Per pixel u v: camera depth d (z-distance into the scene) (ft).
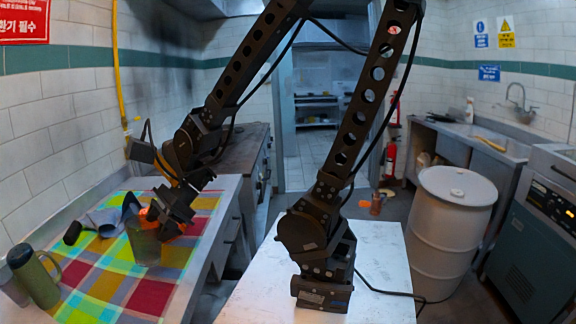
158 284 1.278
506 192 2.884
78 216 1.996
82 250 1.485
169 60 4.640
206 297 3.357
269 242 1.674
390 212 6.513
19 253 0.719
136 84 3.460
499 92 4.258
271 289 1.238
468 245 2.618
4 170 1.072
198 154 1.245
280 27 0.834
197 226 1.964
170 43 4.578
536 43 2.513
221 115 1.146
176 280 1.333
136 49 3.343
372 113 0.750
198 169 1.269
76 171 2.140
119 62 2.927
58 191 1.811
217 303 3.246
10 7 0.779
